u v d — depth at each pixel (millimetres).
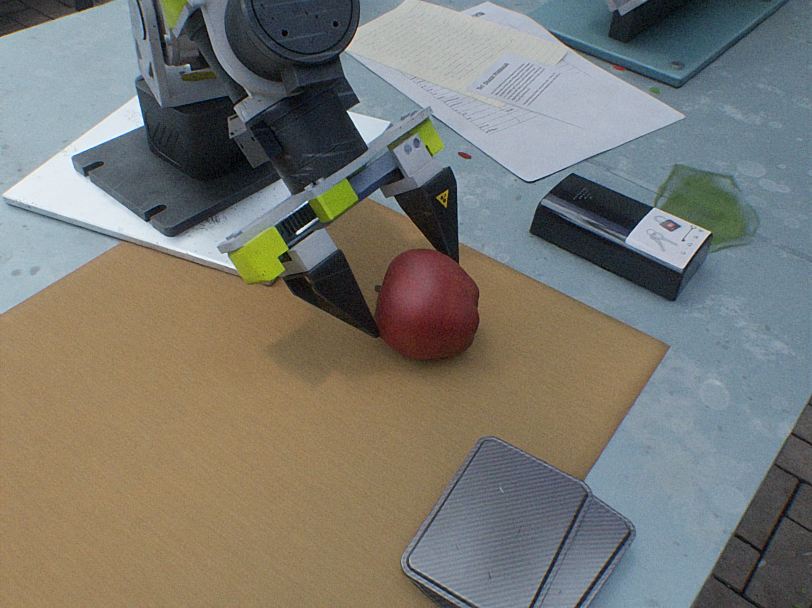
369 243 552
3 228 543
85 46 753
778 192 628
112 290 502
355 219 571
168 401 438
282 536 380
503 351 480
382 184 460
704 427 444
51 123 647
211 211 549
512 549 359
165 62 523
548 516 373
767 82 772
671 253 514
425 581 348
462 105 703
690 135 688
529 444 428
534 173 627
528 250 555
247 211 558
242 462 410
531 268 541
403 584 365
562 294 522
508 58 776
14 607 347
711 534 393
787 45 841
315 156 415
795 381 474
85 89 692
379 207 584
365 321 435
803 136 697
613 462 423
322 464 412
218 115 540
